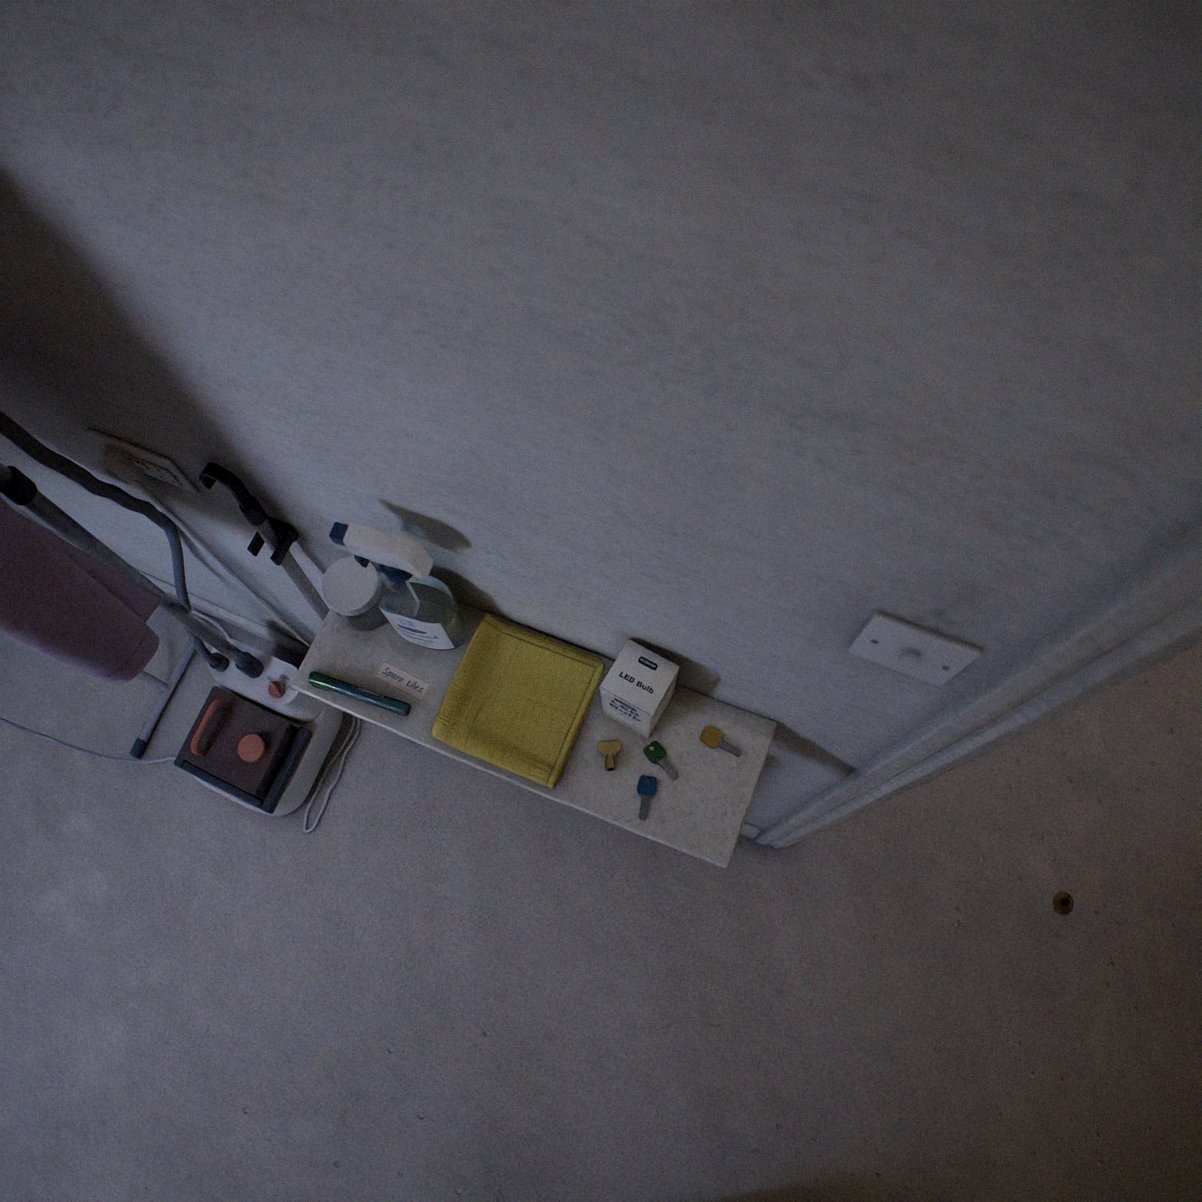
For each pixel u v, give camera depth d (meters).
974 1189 1.474
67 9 0.338
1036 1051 1.567
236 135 0.390
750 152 0.299
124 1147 1.518
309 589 1.132
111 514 1.424
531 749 0.940
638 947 1.672
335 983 1.650
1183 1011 1.578
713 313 0.392
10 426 0.794
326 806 1.784
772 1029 1.606
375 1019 1.623
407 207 0.400
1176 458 0.345
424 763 1.816
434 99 0.328
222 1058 1.591
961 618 0.565
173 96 0.376
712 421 0.474
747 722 0.955
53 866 1.734
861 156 0.281
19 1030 1.600
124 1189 1.486
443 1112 1.556
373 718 0.964
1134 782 1.762
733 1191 1.493
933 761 0.828
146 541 1.517
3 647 1.930
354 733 1.842
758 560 0.610
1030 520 0.434
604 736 0.953
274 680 1.633
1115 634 0.465
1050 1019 1.589
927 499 0.458
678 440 0.507
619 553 0.698
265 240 0.470
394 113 0.343
